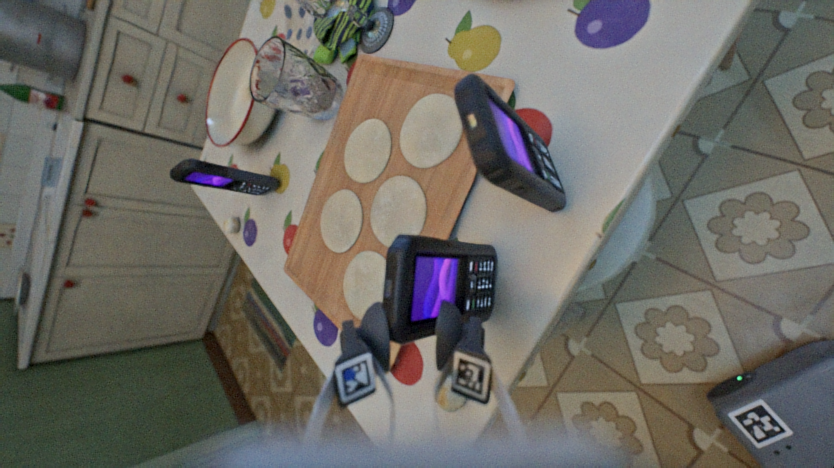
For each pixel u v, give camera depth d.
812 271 0.676
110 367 1.740
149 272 1.739
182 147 1.577
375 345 0.179
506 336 0.275
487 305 0.270
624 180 0.236
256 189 0.507
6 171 1.611
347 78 0.440
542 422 0.951
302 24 0.517
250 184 0.482
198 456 1.536
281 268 0.486
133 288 1.730
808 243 0.683
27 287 1.598
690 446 0.758
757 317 0.716
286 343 1.729
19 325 1.690
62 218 1.405
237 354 2.029
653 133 0.228
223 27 1.477
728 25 0.211
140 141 1.460
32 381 1.525
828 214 0.670
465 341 0.169
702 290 0.774
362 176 0.388
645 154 0.230
